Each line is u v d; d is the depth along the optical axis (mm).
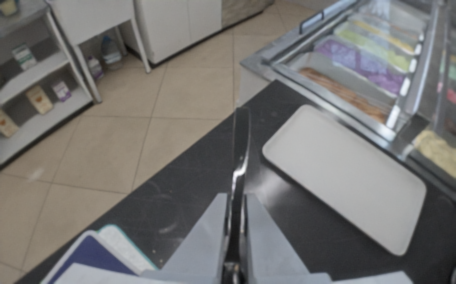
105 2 1325
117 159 1467
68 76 1875
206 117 1662
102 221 351
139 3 1507
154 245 328
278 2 2936
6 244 1077
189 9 1822
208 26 2103
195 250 89
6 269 982
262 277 66
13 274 970
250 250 94
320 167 396
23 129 1508
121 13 1462
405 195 344
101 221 351
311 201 360
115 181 1367
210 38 2332
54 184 1352
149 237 336
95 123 1670
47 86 1811
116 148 1522
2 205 1240
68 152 1510
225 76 1935
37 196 1294
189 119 1656
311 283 60
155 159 1460
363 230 307
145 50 1908
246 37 2326
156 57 1891
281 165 403
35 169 1423
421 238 293
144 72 2020
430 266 261
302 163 403
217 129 463
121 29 2043
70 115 1665
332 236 320
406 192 347
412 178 356
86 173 1404
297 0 2891
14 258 1030
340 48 775
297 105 496
